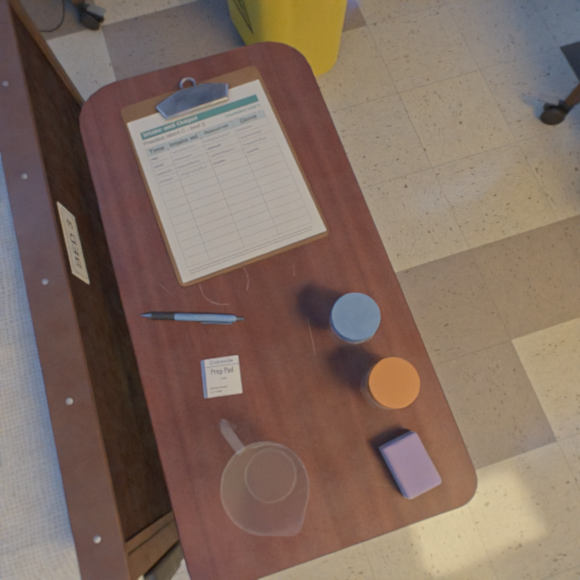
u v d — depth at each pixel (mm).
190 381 633
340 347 642
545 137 1584
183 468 604
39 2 1757
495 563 1251
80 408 569
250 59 767
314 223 686
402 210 1520
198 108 733
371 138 1591
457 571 1247
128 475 631
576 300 1436
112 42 1706
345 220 691
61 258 620
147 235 689
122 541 530
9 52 706
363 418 618
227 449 609
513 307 1432
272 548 578
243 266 672
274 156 715
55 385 576
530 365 1386
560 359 1390
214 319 645
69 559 636
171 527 715
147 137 726
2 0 732
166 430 616
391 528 583
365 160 1569
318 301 660
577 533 1267
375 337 645
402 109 1619
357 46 1689
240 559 576
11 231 762
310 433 613
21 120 675
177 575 1252
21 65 702
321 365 636
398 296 660
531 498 1291
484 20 1713
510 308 1432
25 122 674
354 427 615
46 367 582
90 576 521
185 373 636
